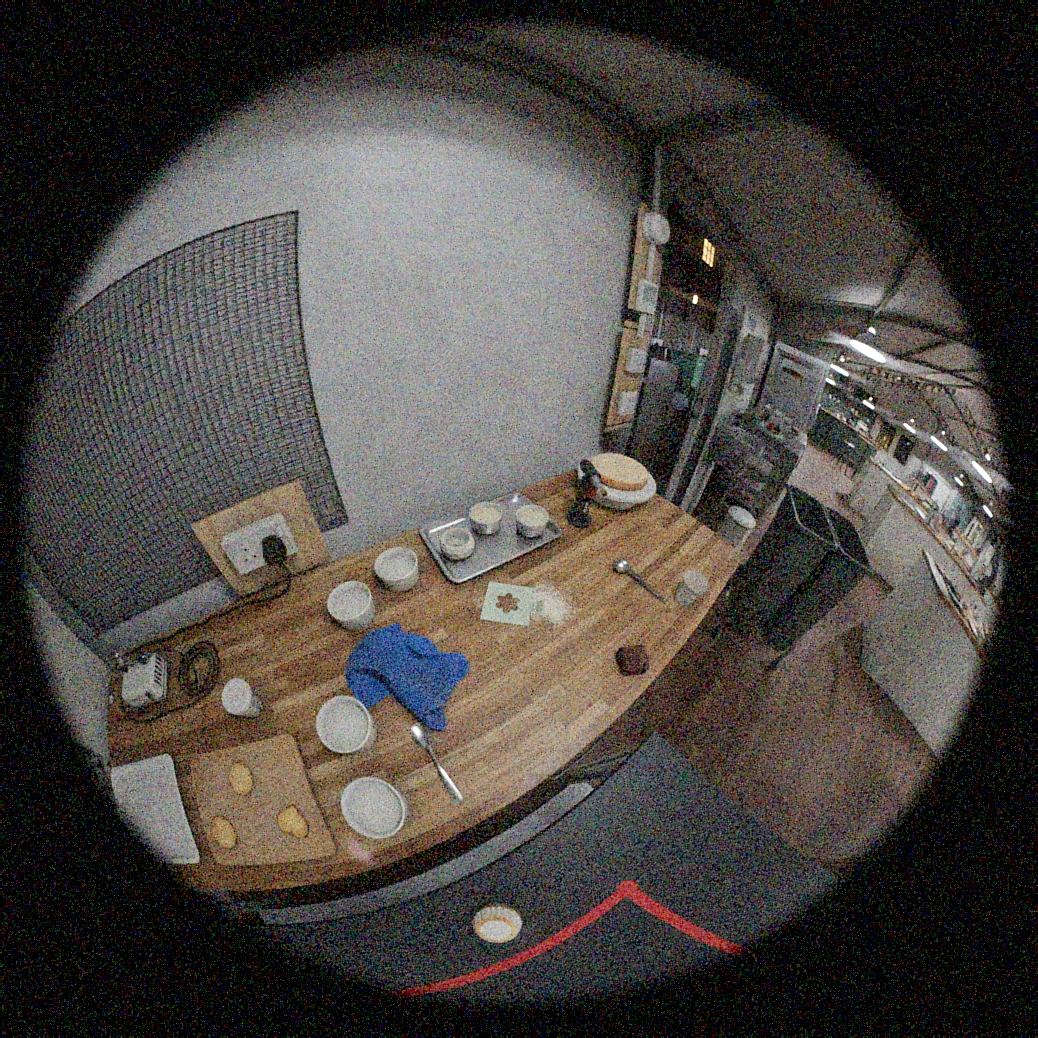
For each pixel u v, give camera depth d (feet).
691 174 1.681
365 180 0.855
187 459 1.139
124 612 0.927
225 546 1.275
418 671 1.429
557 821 0.912
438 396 2.142
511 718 1.276
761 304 5.225
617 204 1.773
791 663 3.930
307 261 1.028
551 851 0.773
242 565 1.407
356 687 1.301
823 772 1.882
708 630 4.821
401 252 1.328
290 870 0.386
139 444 0.811
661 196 1.695
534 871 0.684
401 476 2.318
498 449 2.807
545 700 1.360
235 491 1.486
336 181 0.764
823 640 4.161
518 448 2.956
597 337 2.702
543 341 2.393
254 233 0.697
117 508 0.777
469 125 0.810
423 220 1.250
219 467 1.305
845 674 3.293
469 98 0.605
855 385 15.611
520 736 1.202
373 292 1.396
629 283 2.493
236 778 0.642
